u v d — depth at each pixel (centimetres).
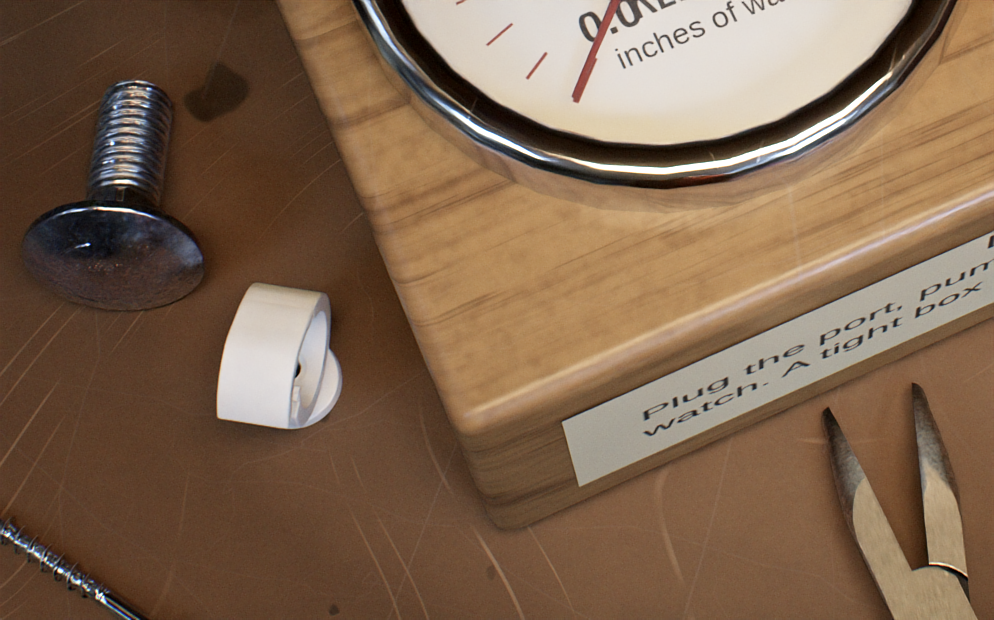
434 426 48.3
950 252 43.5
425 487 47.9
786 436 48.2
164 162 49.3
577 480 45.7
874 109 41.9
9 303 49.3
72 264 47.4
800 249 42.1
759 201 42.4
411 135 42.9
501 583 47.3
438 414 48.4
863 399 48.4
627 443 45.0
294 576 47.4
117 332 49.0
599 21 43.5
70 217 46.9
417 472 48.0
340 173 50.1
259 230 49.7
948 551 46.4
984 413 48.3
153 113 49.5
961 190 42.5
